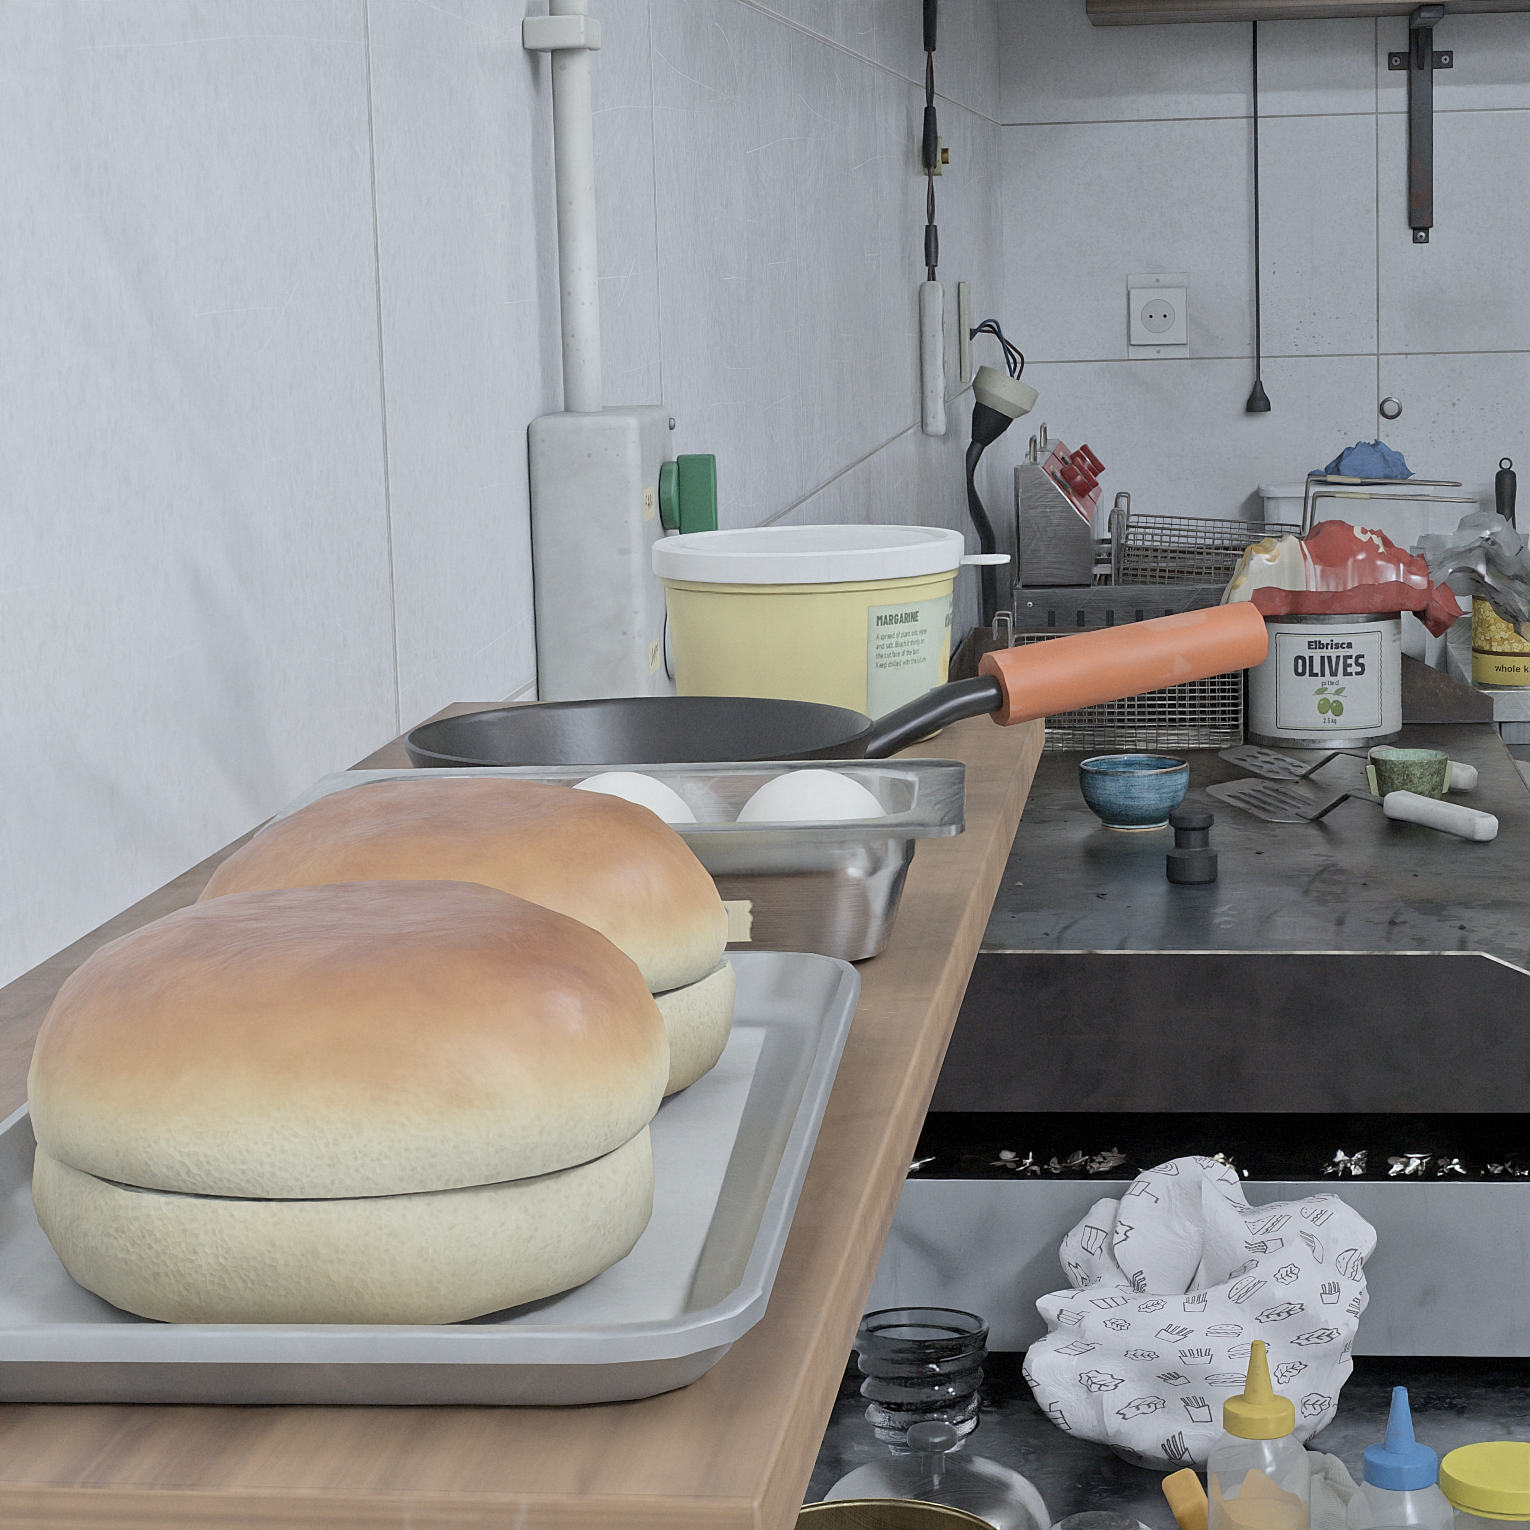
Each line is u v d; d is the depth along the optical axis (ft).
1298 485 16.346
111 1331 1.725
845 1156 2.205
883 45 10.547
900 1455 7.573
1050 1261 8.460
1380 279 16.399
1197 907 9.945
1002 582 16.257
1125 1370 7.809
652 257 6.128
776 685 3.898
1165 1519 7.611
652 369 6.117
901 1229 8.496
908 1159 2.389
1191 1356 7.773
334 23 3.905
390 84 4.172
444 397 4.453
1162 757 11.426
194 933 1.913
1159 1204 8.034
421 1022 1.803
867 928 2.763
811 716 3.561
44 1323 1.738
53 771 2.937
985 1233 8.470
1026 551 14.432
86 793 3.022
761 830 2.680
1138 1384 7.823
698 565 3.900
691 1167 2.172
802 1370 1.796
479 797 2.354
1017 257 16.605
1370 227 16.366
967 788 3.651
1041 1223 8.447
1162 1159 9.509
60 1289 1.952
